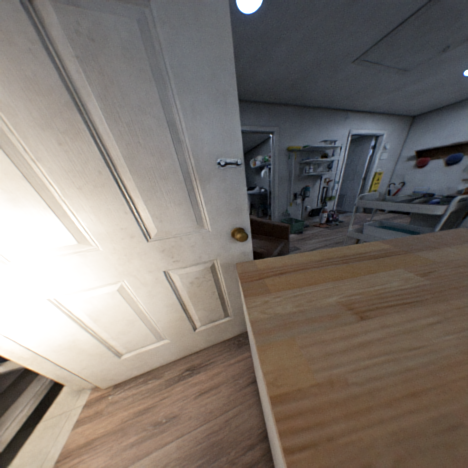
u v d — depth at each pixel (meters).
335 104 2.053
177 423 0.581
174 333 0.693
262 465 0.479
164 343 0.700
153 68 0.312
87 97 0.300
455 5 0.916
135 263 0.481
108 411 0.630
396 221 2.698
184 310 0.653
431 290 0.222
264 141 3.492
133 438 0.554
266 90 1.606
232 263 0.625
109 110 0.316
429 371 0.134
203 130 0.387
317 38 1.061
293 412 0.117
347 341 0.164
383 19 0.970
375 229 1.212
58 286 0.433
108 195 0.379
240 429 0.553
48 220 0.361
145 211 0.427
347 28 1.008
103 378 0.663
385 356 0.147
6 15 0.234
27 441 0.569
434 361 0.140
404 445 0.099
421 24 1.018
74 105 0.296
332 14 0.913
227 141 0.417
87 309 0.495
